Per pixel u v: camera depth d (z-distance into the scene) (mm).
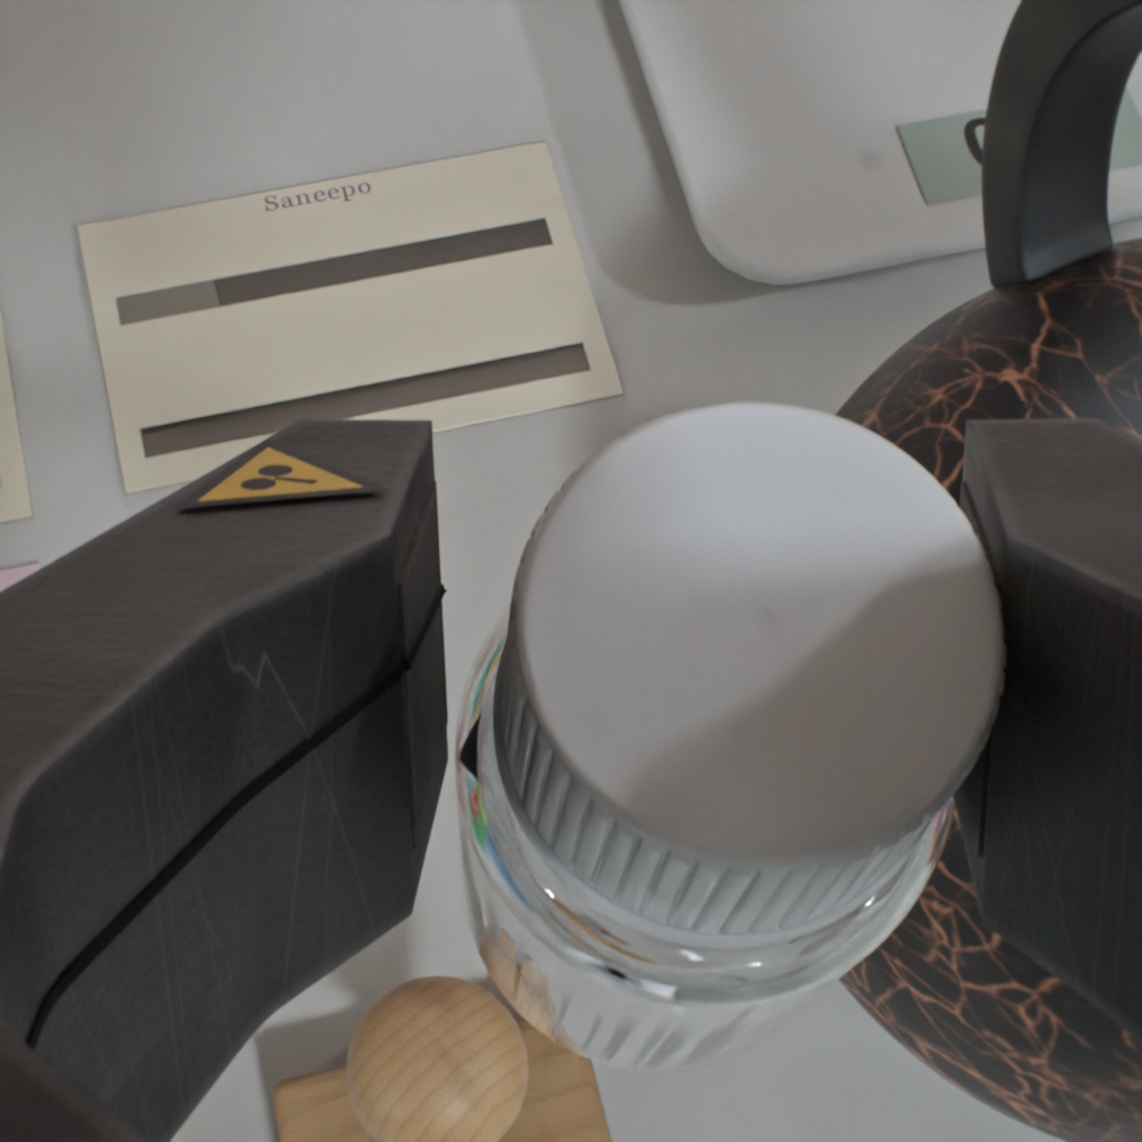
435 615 133
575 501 115
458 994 346
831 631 113
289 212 499
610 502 115
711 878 111
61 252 493
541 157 510
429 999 344
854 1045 417
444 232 499
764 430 117
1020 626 113
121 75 517
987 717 112
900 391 357
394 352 483
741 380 485
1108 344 347
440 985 347
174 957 104
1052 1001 325
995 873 120
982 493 123
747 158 491
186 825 103
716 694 112
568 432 477
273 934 114
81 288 489
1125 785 108
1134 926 110
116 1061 99
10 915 84
